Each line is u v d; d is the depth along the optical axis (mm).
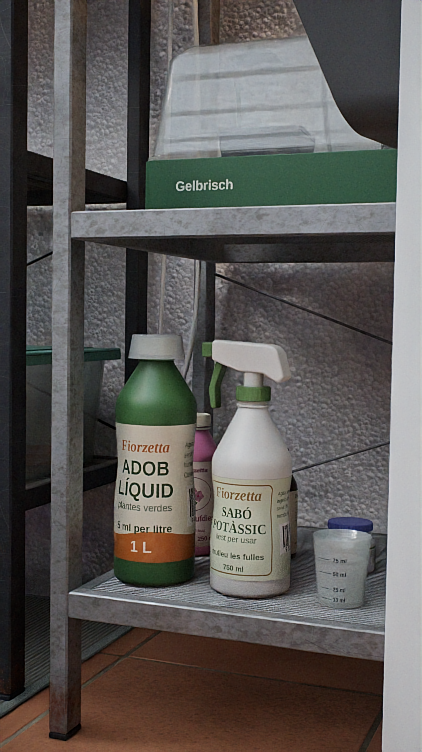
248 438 943
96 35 1393
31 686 1096
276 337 1318
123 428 981
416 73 294
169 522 975
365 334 1235
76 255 952
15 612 1058
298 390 1310
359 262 1238
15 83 1022
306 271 1299
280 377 942
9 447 1038
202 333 1288
